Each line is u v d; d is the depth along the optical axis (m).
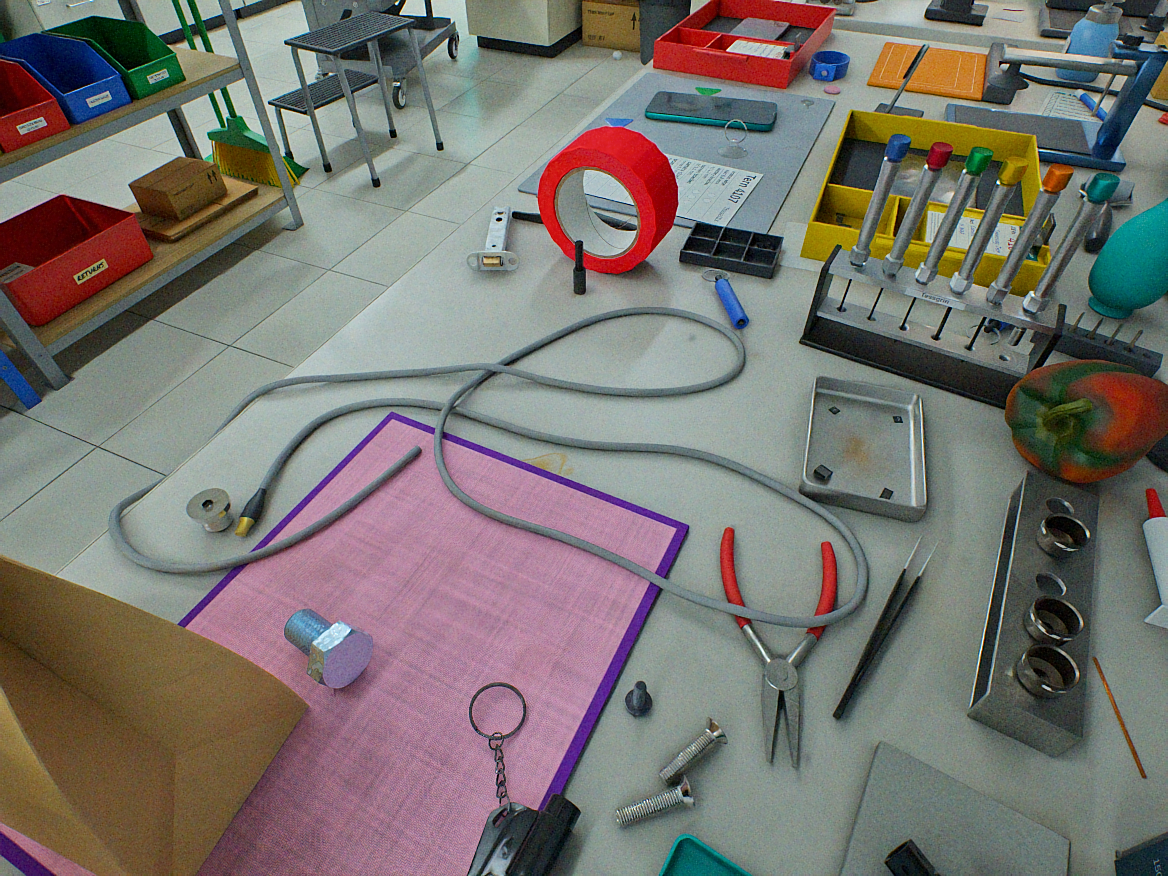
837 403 0.490
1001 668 0.325
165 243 1.913
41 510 1.402
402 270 2.037
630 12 3.341
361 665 0.341
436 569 0.390
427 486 0.433
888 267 0.487
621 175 0.538
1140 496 0.433
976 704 0.327
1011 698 0.315
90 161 2.558
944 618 0.373
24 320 1.642
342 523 0.412
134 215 1.763
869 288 0.596
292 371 0.517
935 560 0.399
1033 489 0.403
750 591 0.384
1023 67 0.999
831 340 0.537
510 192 0.722
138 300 1.783
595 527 0.410
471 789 0.308
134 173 2.487
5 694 0.186
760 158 0.774
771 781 0.314
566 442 0.459
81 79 1.659
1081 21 0.931
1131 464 0.416
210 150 2.627
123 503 0.429
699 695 0.342
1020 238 0.434
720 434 0.471
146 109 1.656
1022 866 0.284
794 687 0.338
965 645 0.362
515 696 0.338
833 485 0.436
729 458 0.455
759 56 0.923
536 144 2.670
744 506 0.427
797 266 0.620
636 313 0.567
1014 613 0.346
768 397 0.497
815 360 0.527
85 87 1.535
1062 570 0.364
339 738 0.324
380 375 0.508
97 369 1.715
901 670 0.352
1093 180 0.396
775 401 0.494
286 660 0.351
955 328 0.556
